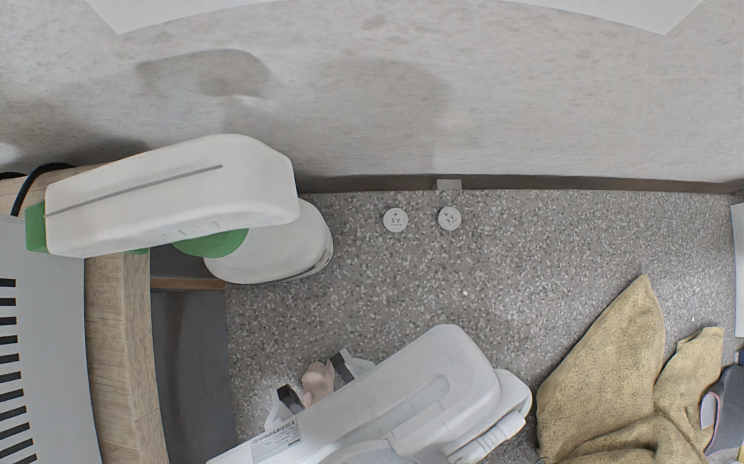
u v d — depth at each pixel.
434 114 0.213
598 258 0.322
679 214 0.330
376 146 0.266
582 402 0.281
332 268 0.318
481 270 0.320
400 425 0.187
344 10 0.120
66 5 0.086
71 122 0.175
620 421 0.278
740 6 0.073
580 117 0.206
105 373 0.188
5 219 0.123
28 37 0.093
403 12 0.121
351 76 0.168
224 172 0.102
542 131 0.234
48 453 0.127
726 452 0.290
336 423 0.206
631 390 0.276
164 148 0.101
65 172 0.204
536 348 0.312
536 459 0.261
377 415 0.201
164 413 0.347
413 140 0.256
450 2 0.115
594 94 0.174
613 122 0.209
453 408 0.182
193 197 0.100
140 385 0.201
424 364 0.219
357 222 0.323
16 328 0.125
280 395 0.261
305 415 0.221
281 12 0.118
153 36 0.119
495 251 0.322
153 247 0.291
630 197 0.331
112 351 0.190
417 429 0.180
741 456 0.284
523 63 0.152
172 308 0.405
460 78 0.170
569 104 0.190
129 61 0.132
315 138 0.246
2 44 0.089
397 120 0.221
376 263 0.319
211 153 0.102
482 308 0.316
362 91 0.184
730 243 0.327
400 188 0.394
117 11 0.098
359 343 0.311
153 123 0.198
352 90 0.182
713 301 0.318
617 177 0.346
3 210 0.200
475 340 0.312
